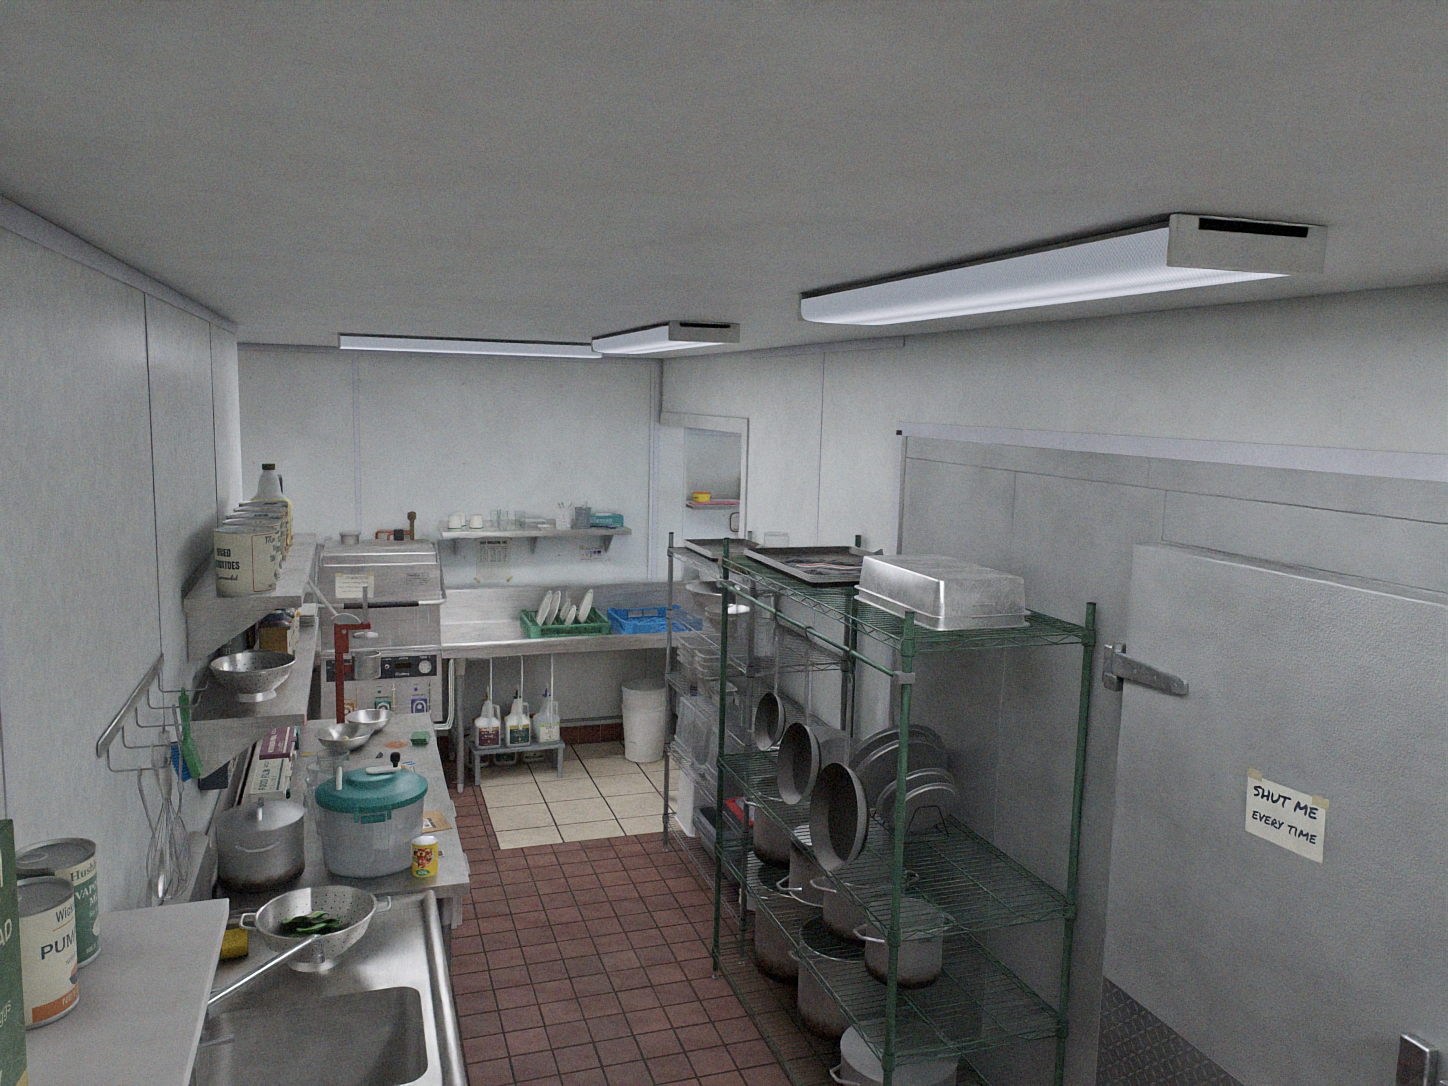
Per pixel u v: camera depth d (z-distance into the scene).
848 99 0.884
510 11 0.700
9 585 1.476
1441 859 1.982
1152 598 2.674
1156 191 1.233
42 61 0.843
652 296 2.682
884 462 4.198
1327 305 2.291
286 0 0.693
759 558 3.988
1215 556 2.525
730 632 4.932
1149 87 0.834
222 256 2.086
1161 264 1.405
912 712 4.026
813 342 4.667
